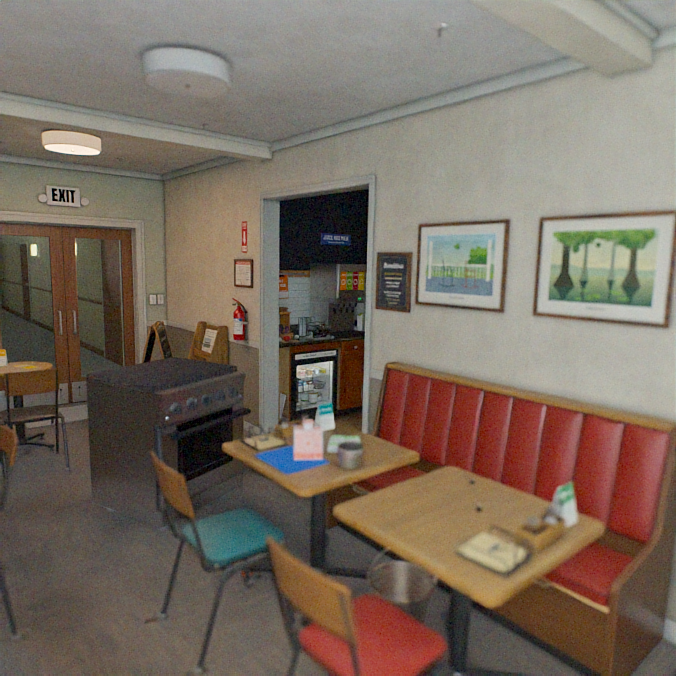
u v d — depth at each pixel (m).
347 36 2.447
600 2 2.013
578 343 2.725
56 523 3.468
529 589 2.383
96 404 3.472
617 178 2.523
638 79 2.422
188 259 6.193
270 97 3.380
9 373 3.959
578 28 2.023
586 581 2.170
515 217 2.945
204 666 2.275
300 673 2.248
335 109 3.613
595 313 2.636
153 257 6.598
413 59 2.704
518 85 2.849
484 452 2.994
